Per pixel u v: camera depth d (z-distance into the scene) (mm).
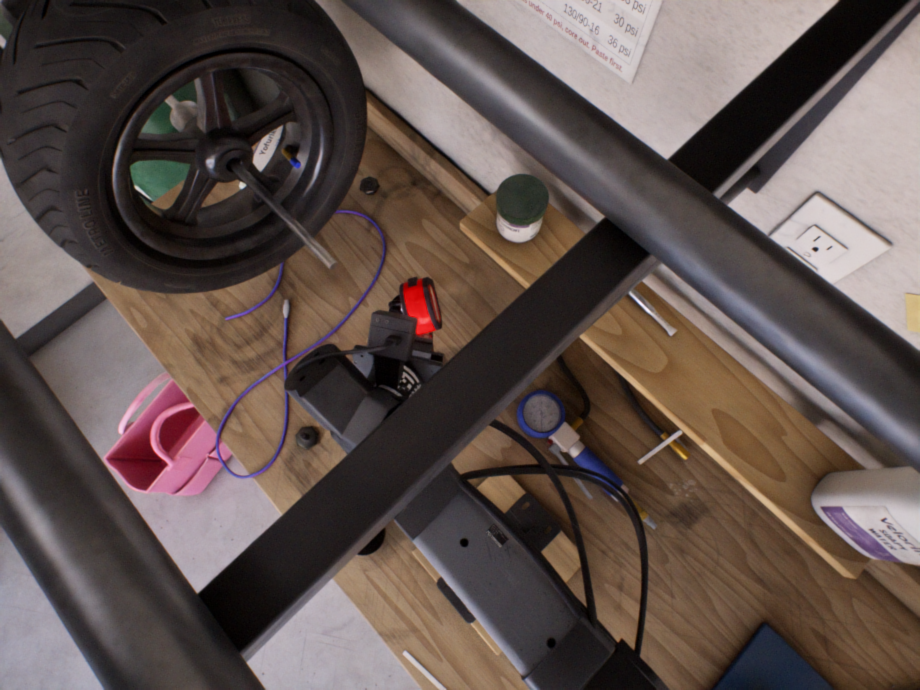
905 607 718
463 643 714
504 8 529
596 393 822
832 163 384
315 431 801
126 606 131
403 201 942
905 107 323
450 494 386
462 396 174
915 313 417
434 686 699
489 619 357
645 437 799
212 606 155
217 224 691
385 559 750
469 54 188
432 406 173
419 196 944
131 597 133
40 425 151
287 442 807
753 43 366
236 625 153
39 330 1746
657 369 607
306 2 527
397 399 459
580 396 821
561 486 392
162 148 560
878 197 375
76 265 1677
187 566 1569
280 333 865
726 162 201
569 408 815
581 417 785
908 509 437
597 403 817
